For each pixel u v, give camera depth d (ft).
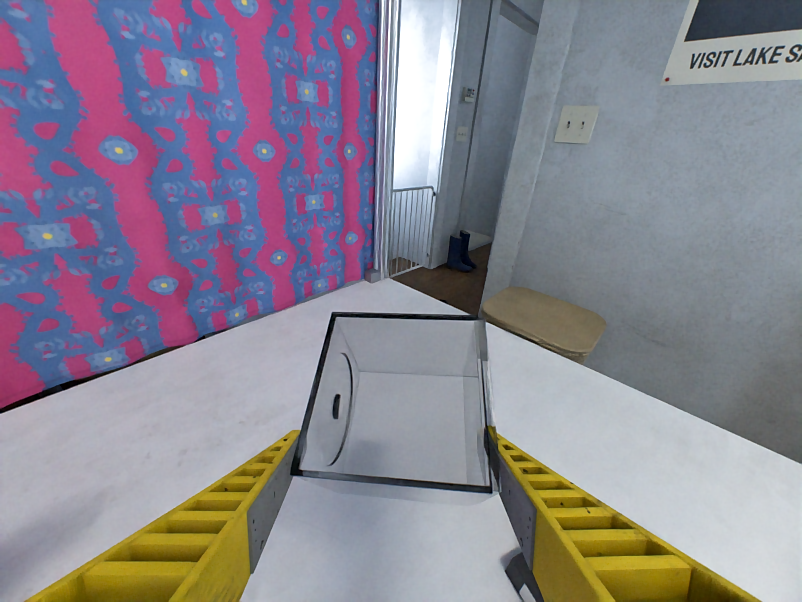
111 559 0.226
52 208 1.140
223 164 1.527
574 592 0.222
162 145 1.320
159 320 1.561
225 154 1.518
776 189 2.580
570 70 3.298
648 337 3.559
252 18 1.377
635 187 3.225
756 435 3.154
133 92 1.190
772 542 0.967
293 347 1.701
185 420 1.244
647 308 3.479
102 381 1.399
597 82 3.174
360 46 1.818
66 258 1.218
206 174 1.471
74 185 1.168
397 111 8.746
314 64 1.666
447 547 0.911
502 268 4.497
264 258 1.836
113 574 0.210
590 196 3.529
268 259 1.852
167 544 0.237
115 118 1.174
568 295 4.038
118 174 1.249
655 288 3.372
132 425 1.208
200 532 0.265
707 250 2.992
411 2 7.475
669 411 1.442
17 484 0.988
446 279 9.045
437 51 7.409
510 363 1.690
